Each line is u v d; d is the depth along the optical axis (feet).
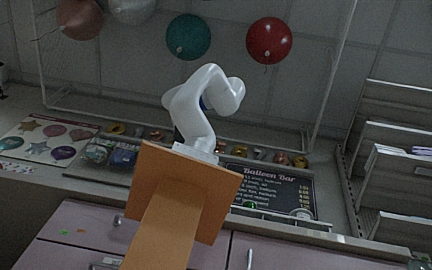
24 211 3.553
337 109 8.346
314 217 6.327
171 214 2.319
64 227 3.059
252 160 7.367
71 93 9.035
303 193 6.833
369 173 6.010
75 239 2.971
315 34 7.580
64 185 3.372
